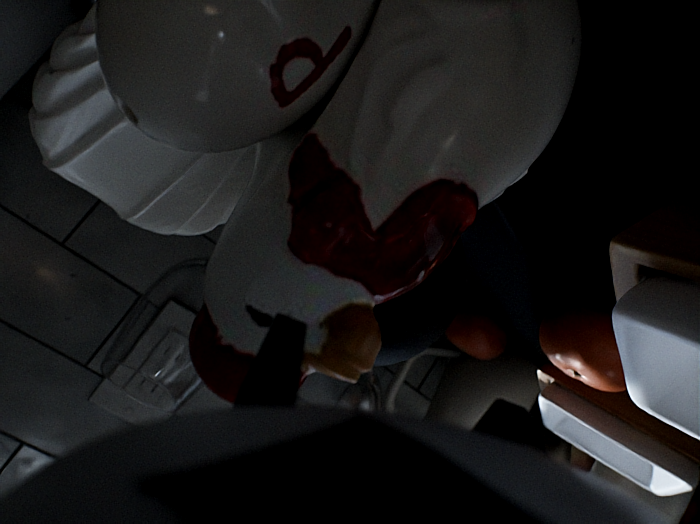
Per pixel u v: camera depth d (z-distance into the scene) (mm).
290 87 86
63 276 398
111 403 414
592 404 266
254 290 92
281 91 85
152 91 79
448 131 93
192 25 74
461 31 87
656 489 309
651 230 112
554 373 276
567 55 99
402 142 94
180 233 162
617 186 151
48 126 111
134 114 87
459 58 88
